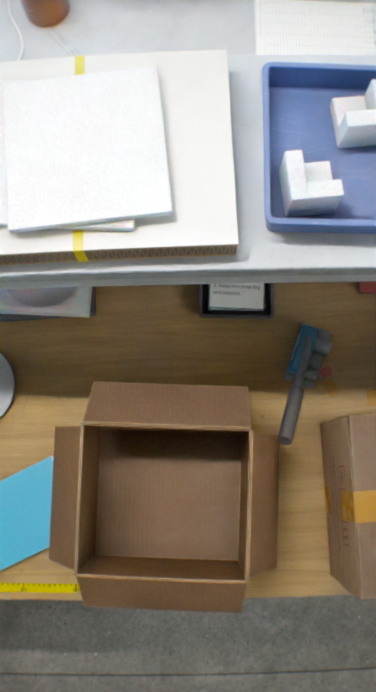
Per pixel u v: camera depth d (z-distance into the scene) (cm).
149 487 124.1
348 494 104.8
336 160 82.0
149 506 123.5
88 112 76.4
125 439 125.7
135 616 196.3
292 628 195.1
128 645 194.9
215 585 102.5
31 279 82.2
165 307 130.5
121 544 122.4
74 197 74.6
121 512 123.4
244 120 83.4
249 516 104.0
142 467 124.8
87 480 111.6
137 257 79.8
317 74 80.6
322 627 195.0
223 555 121.8
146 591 105.0
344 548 107.8
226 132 78.3
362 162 81.9
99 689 192.6
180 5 99.8
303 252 80.3
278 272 81.3
